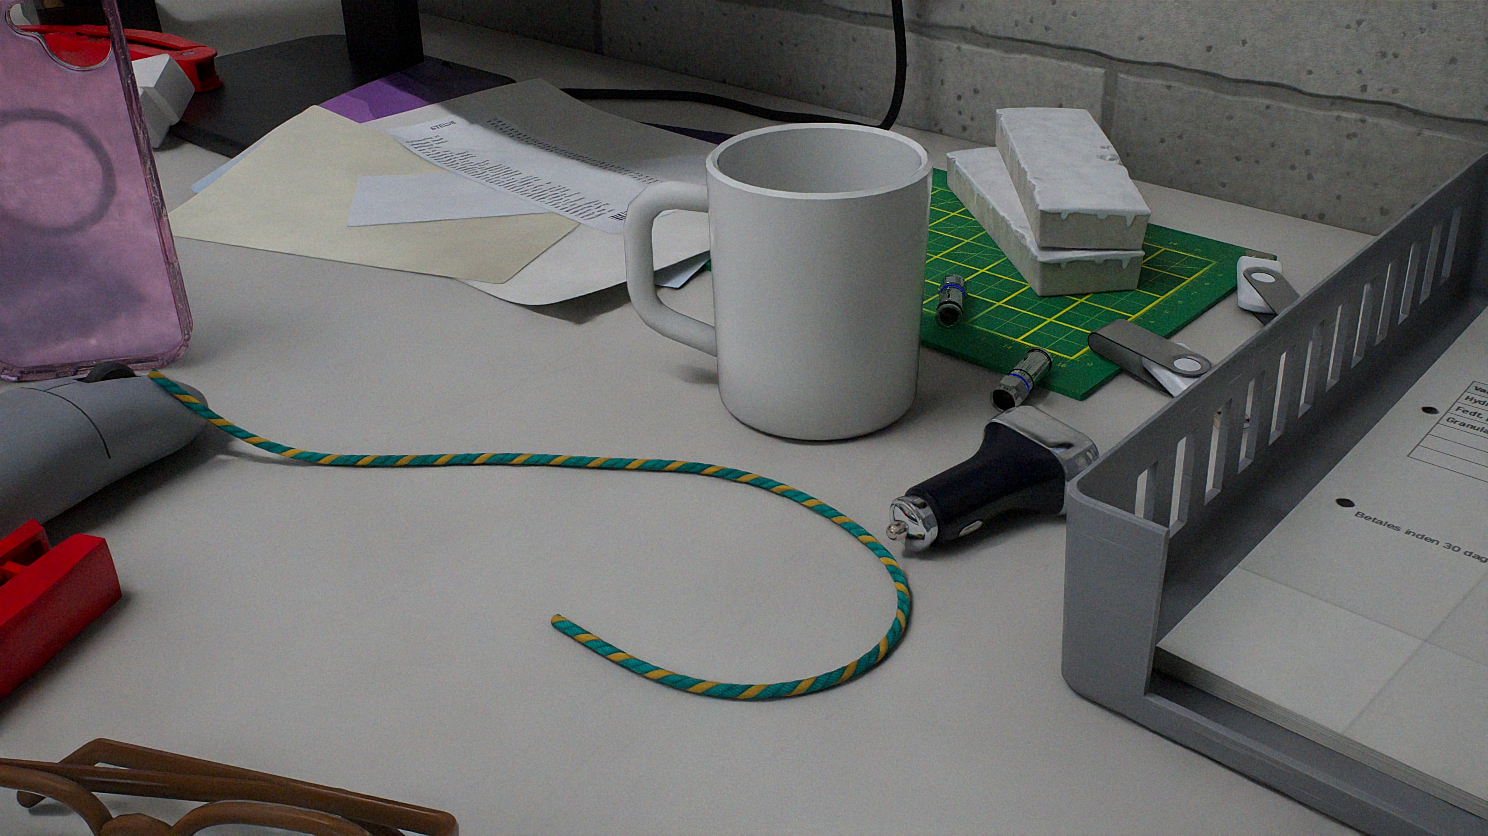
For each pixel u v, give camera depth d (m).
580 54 0.982
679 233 0.669
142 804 0.348
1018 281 0.616
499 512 0.463
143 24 1.028
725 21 0.898
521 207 0.709
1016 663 0.391
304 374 0.554
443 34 1.039
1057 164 0.631
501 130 0.816
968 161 0.701
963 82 0.793
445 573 0.433
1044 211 0.586
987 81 0.783
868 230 0.459
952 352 0.558
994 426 0.459
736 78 0.910
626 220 0.507
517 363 0.560
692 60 0.931
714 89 0.899
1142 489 0.470
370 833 0.291
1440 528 0.430
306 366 0.560
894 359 0.491
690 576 0.430
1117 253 0.593
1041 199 0.594
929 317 0.585
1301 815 0.339
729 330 0.494
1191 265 0.628
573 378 0.547
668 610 0.415
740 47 0.898
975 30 0.775
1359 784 0.342
